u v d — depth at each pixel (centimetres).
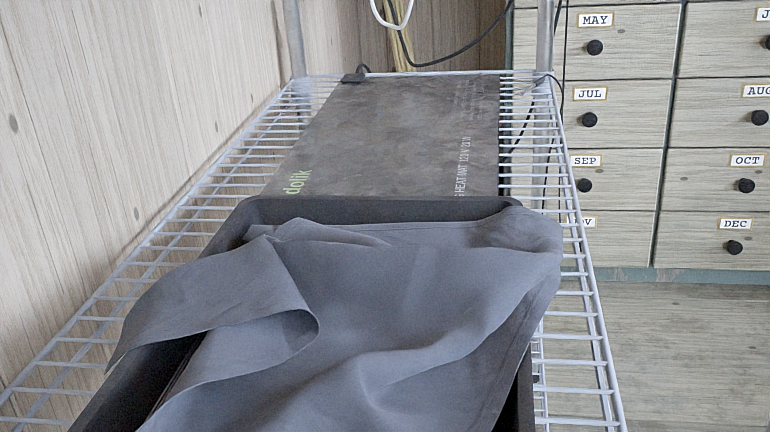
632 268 161.5
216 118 89.1
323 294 46.0
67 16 58.3
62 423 44.7
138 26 69.7
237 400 38.5
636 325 148.3
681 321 148.5
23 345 53.4
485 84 101.9
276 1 112.4
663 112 139.6
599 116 142.0
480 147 80.3
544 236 49.4
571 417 125.7
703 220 149.0
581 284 60.0
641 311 152.6
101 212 63.6
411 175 74.6
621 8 131.7
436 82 104.5
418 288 43.5
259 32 104.6
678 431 121.1
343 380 35.6
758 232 148.4
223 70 91.2
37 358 51.0
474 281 42.6
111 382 39.3
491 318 41.3
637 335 145.3
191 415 37.6
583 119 139.8
